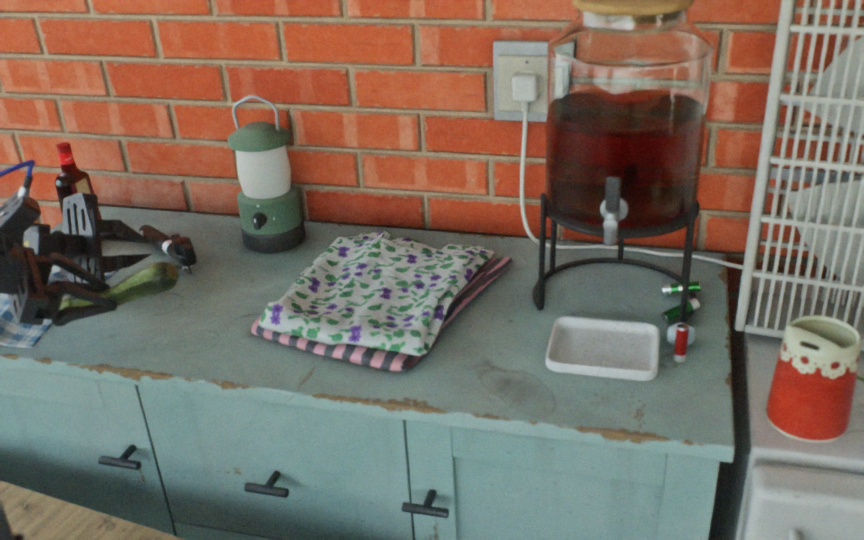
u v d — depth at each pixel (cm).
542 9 121.2
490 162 134.8
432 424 103.2
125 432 117.6
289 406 107.6
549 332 114.0
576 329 113.7
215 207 151.6
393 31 128.1
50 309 102.9
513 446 101.8
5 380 118.6
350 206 144.6
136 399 113.9
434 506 109.8
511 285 125.3
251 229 135.9
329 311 114.6
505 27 123.8
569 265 128.8
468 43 126.2
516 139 131.5
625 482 101.2
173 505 122.6
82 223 121.3
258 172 131.4
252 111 140.5
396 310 115.4
